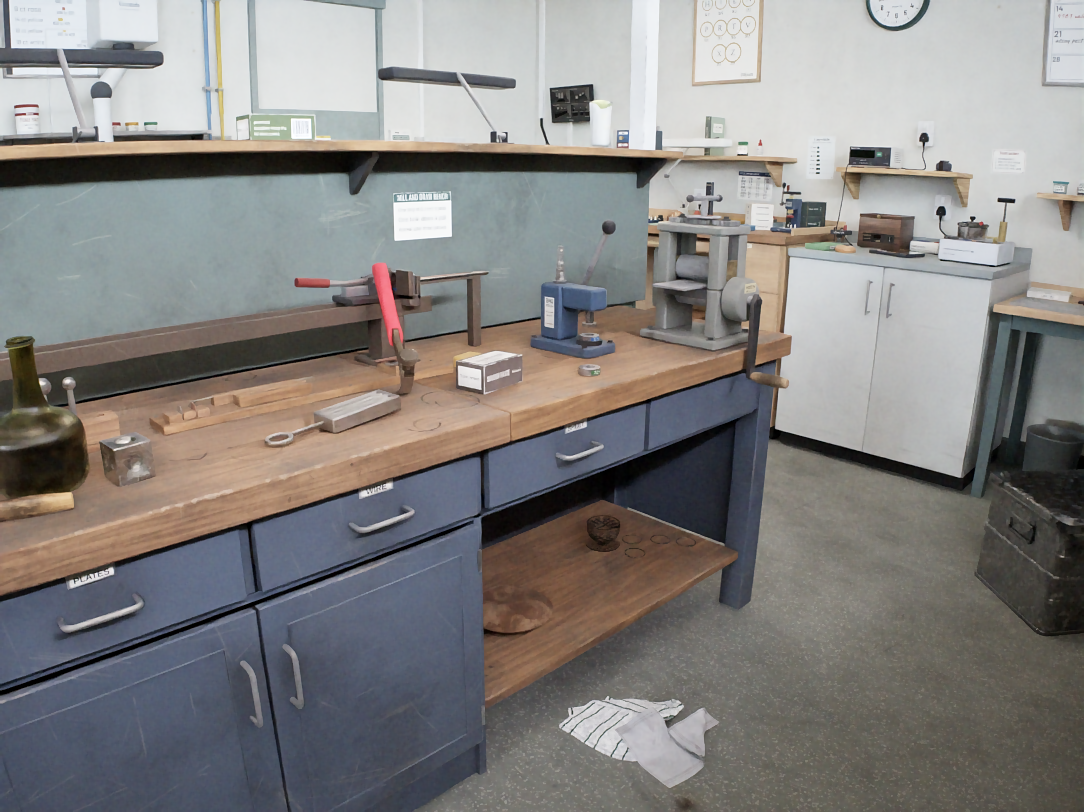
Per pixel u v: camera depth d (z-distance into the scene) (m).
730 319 1.852
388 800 1.427
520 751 1.656
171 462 1.109
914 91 3.355
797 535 2.674
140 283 1.441
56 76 3.096
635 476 2.471
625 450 1.659
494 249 2.050
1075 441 2.911
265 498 1.056
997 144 3.146
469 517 1.405
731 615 2.187
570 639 1.759
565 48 4.789
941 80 3.256
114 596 0.959
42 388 1.080
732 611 2.207
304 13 3.846
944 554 2.514
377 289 1.559
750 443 2.077
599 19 4.552
